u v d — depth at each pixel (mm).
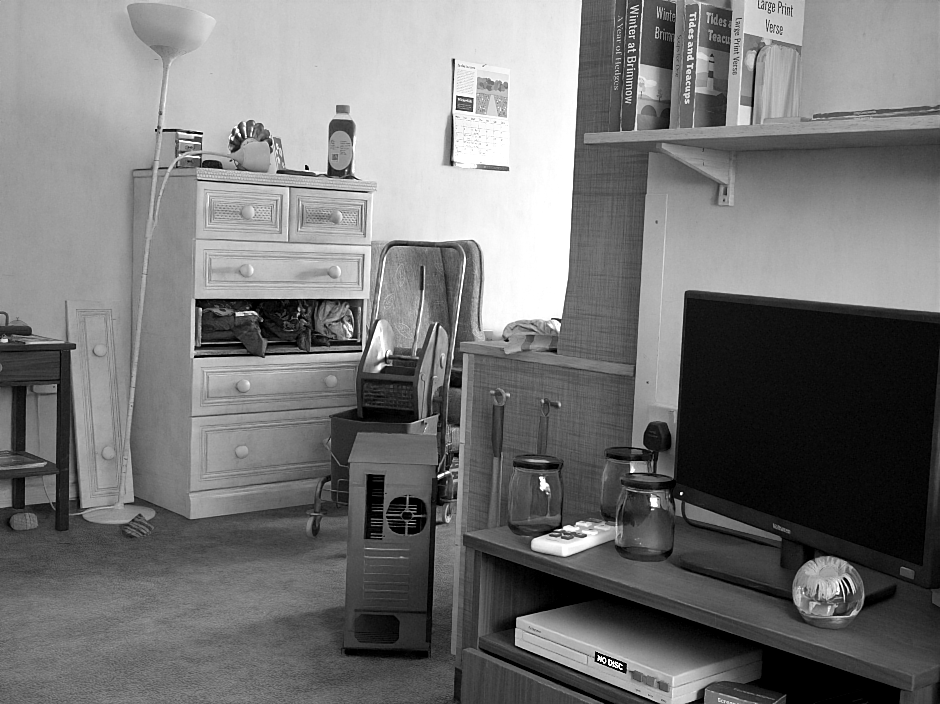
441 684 2836
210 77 4790
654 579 1759
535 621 1926
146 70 4614
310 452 4667
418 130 5484
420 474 2945
